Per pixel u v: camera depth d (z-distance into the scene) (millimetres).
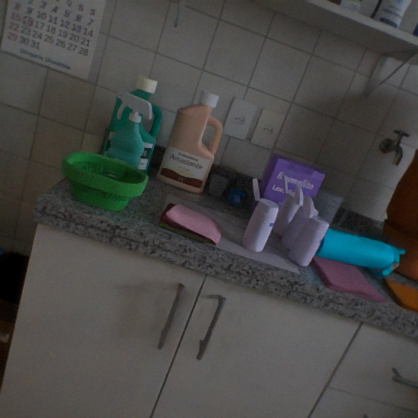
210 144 1165
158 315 896
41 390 965
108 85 1230
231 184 1315
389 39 1011
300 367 946
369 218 1358
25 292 874
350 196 1354
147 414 992
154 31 1180
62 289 872
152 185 1113
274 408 987
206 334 865
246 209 1211
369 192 1349
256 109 1256
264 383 961
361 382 961
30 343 919
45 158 1306
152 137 1142
